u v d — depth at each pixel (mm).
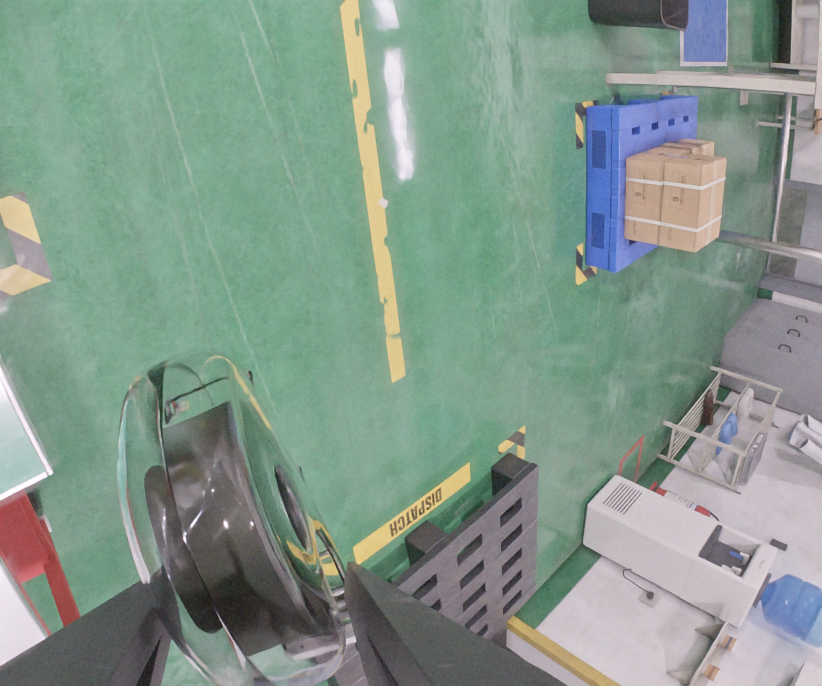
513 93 1509
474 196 1521
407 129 1292
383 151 1264
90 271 900
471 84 1388
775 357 3623
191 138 954
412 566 1647
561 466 2427
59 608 684
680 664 2200
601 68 1782
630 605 2546
